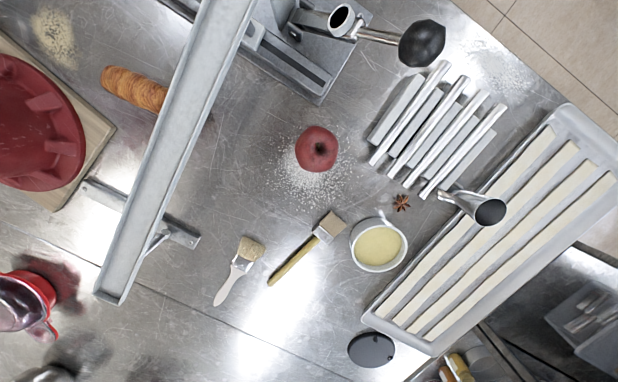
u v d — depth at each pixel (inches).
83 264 17.50
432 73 11.82
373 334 18.95
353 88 13.00
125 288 11.63
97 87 13.28
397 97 12.74
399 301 17.63
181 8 11.58
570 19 39.09
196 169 14.79
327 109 13.40
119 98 13.45
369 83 12.90
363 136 13.87
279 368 20.90
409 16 11.81
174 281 17.85
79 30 12.34
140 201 10.38
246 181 14.99
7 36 12.41
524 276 16.34
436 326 18.40
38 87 12.45
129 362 21.07
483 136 12.89
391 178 13.64
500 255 16.10
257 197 15.35
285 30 11.80
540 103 13.05
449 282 17.09
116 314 19.13
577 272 46.76
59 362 21.28
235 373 21.26
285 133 13.91
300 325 19.09
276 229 16.12
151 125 13.93
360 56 12.46
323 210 15.56
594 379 57.11
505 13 39.01
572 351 54.11
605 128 44.81
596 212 14.69
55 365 21.16
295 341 19.72
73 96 13.00
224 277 17.61
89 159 14.18
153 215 10.61
